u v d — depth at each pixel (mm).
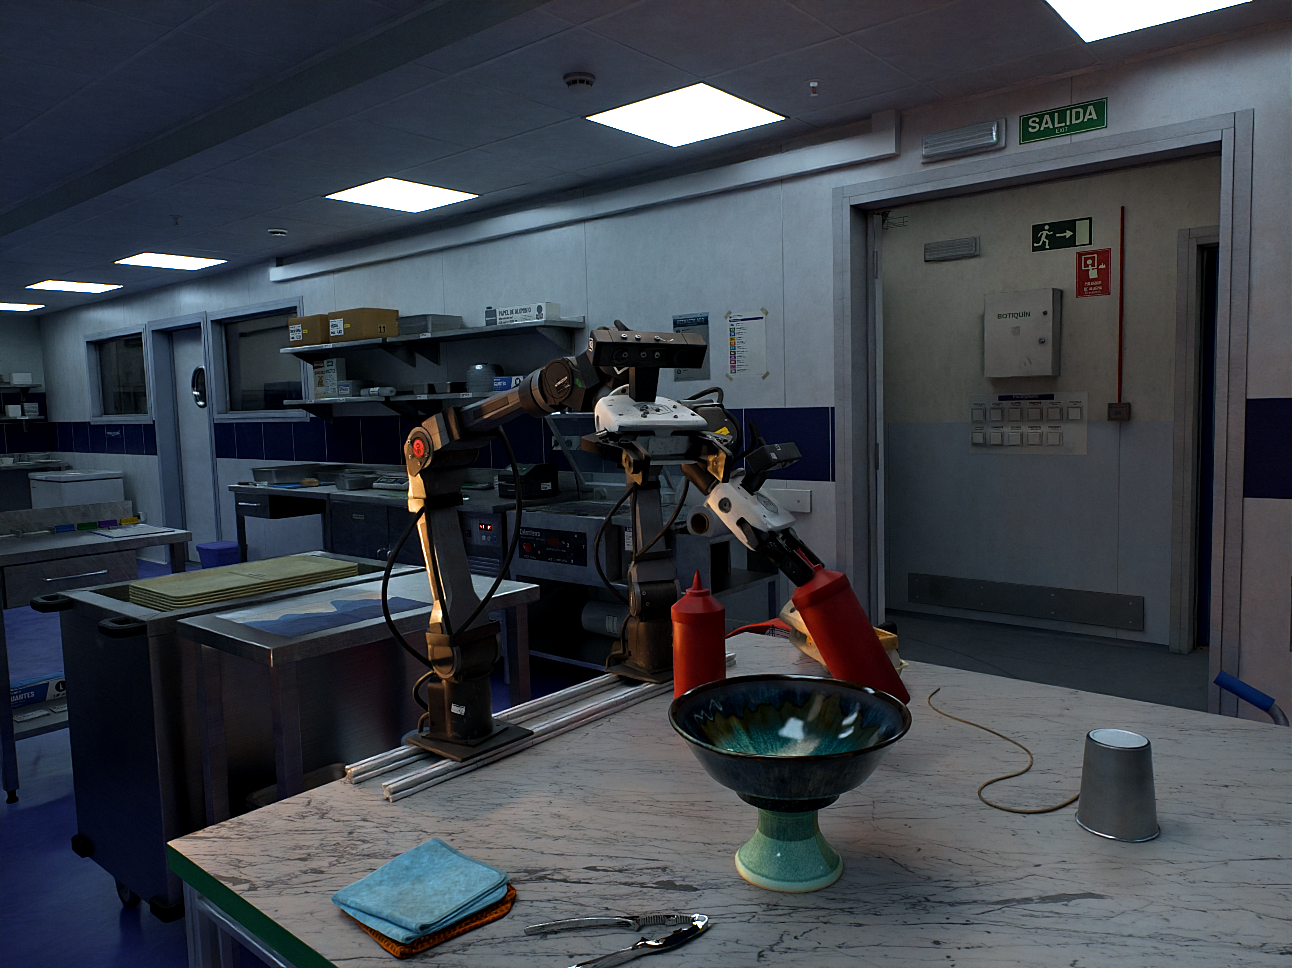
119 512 4018
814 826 930
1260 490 2975
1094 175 3336
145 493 8598
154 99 3690
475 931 848
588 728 1368
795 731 1016
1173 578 4669
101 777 2393
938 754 1233
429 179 4511
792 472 4092
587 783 1171
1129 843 977
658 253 4470
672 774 1191
